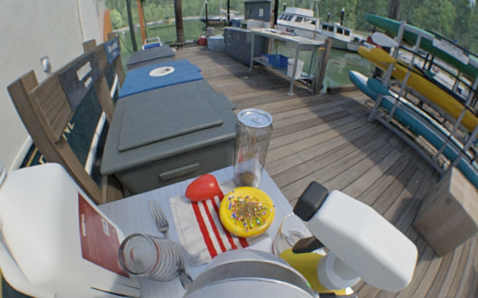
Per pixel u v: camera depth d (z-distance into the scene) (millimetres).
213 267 82
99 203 450
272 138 1935
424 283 604
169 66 1226
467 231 479
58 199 127
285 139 1927
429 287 555
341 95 2990
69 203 147
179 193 377
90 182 430
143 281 227
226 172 428
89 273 119
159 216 330
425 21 33493
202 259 270
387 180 1454
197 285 66
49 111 257
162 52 1575
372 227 70
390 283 55
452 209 654
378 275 61
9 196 69
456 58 818
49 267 72
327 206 85
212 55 4887
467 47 21735
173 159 573
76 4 1181
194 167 620
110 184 545
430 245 818
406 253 57
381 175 1513
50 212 106
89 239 154
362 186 1420
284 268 76
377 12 45983
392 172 1533
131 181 549
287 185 1460
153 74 1071
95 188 452
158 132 557
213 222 327
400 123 2235
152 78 1031
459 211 588
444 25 27964
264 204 329
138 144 521
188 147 546
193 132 595
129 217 320
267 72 3690
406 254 57
